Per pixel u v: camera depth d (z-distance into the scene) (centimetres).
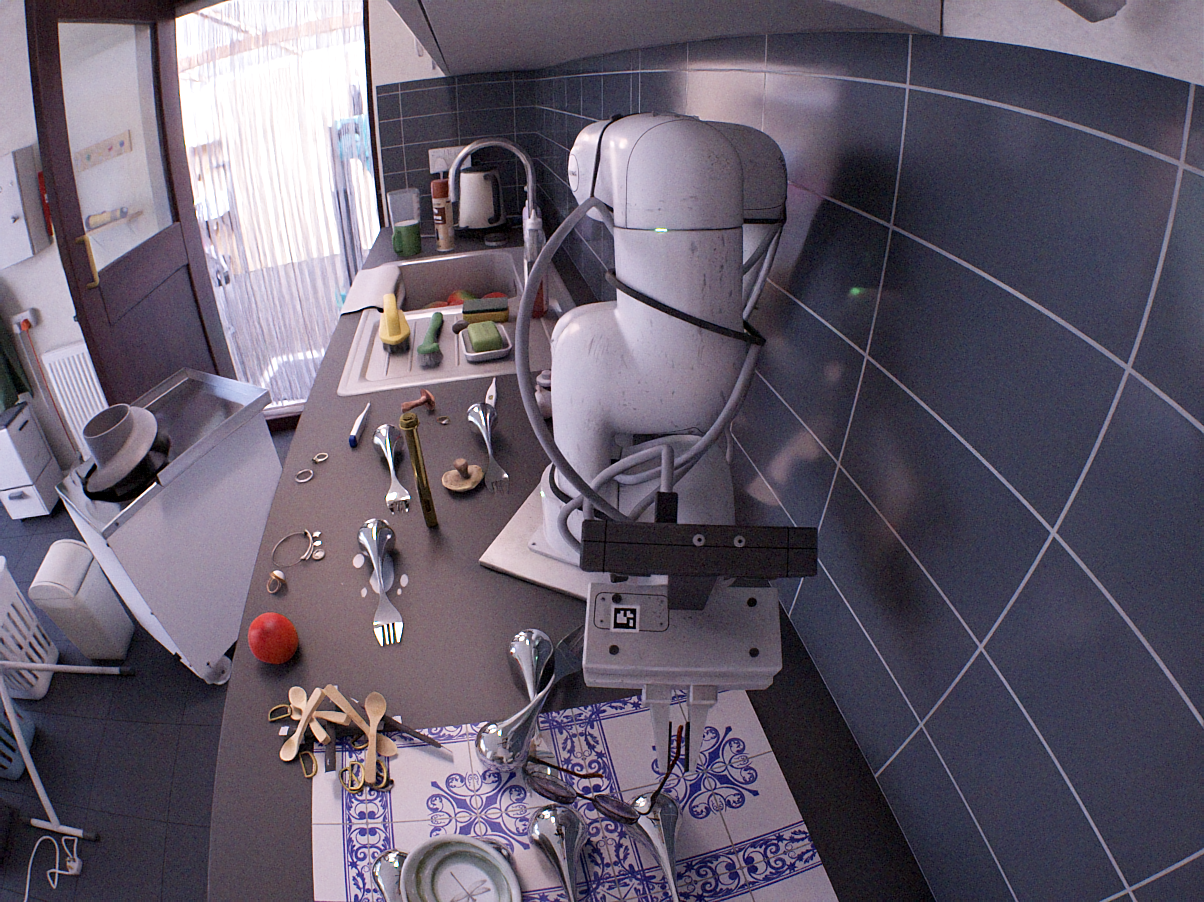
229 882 32.7
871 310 40.2
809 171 44.2
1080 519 23.2
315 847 37.5
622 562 29.1
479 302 125.5
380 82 172.7
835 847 38.3
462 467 76.8
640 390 34.7
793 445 55.5
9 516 196.6
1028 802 24.8
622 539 29.4
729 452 67.0
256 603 60.1
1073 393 23.1
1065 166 20.1
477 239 181.3
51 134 92.3
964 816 30.8
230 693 49.5
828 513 50.4
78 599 124.5
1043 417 25.5
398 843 39.2
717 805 42.9
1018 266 25.4
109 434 108.0
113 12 102.0
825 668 52.5
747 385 34.9
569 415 36.4
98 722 122.9
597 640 33.8
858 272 40.9
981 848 28.2
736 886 36.4
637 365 34.3
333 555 67.4
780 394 56.8
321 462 83.1
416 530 71.6
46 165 95.2
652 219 30.6
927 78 27.7
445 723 49.8
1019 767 26.3
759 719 50.0
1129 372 19.1
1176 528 16.7
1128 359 19.1
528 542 68.3
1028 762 25.6
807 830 40.0
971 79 24.2
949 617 34.6
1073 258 21.4
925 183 31.2
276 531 70.4
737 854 38.9
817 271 46.5
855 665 47.1
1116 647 20.1
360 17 287.0
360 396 99.1
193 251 195.7
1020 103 21.5
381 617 59.4
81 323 125.4
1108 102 15.8
